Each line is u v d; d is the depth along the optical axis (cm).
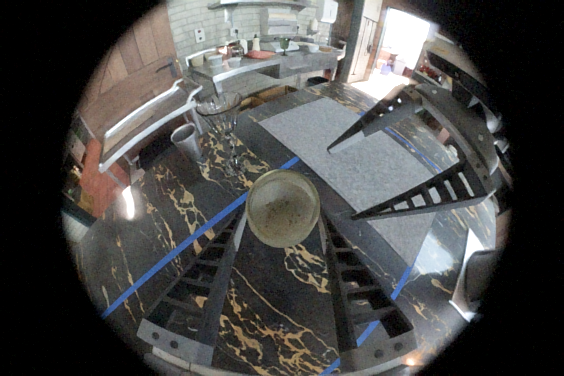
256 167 44.9
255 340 22.7
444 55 5.5
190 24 66.7
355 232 35.8
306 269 31.3
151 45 53.1
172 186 40.7
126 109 72.8
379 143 52.9
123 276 25.0
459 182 7.7
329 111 61.8
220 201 38.9
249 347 21.7
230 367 18.3
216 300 7.1
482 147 6.3
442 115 10.0
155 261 29.2
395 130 59.8
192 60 87.2
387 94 14.6
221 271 8.3
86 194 105.4
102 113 57.0
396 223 36.6
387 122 14.8
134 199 37.5
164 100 75.8
